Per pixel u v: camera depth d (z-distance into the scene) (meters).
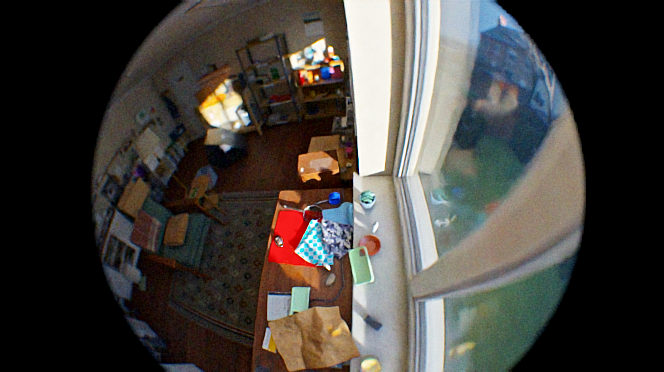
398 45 0.428
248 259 1.697
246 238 1.850
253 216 2.017
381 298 0.613
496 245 0.166
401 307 0.579
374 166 0.913
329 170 1.053
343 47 2.235
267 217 1.987
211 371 0.883
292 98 2.659
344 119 2.067
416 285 0.501
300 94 2.752
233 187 2.365
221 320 1.287
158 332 1.021
